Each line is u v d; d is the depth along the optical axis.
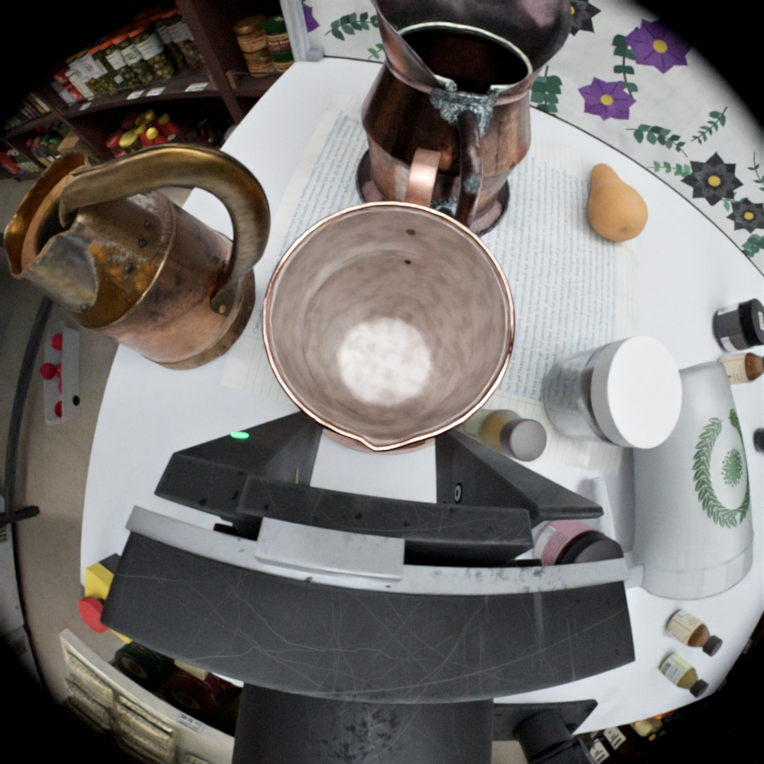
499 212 0.281
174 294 0.187
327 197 0.288
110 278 0.139
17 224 0.103
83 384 1.018
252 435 0.080
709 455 0.161
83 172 0.088
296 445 0.091
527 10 0.108
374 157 0.226
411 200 0.132
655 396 0.171
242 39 0.374
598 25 0.144
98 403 1.011
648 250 0.285
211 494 0.050
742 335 0.229
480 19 0.132
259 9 0.374
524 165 0.292
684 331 0.277
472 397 0.132
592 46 0.174
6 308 1.059
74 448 0.995
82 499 0.977
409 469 0.267
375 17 0.231
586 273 0.281
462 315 0.231
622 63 0.173
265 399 0.273
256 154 0.295
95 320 0.157
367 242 0.158
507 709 0.232
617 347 0.177
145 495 0.265
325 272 0.162
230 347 0.272
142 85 0.508
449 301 0.234
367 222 0.141
